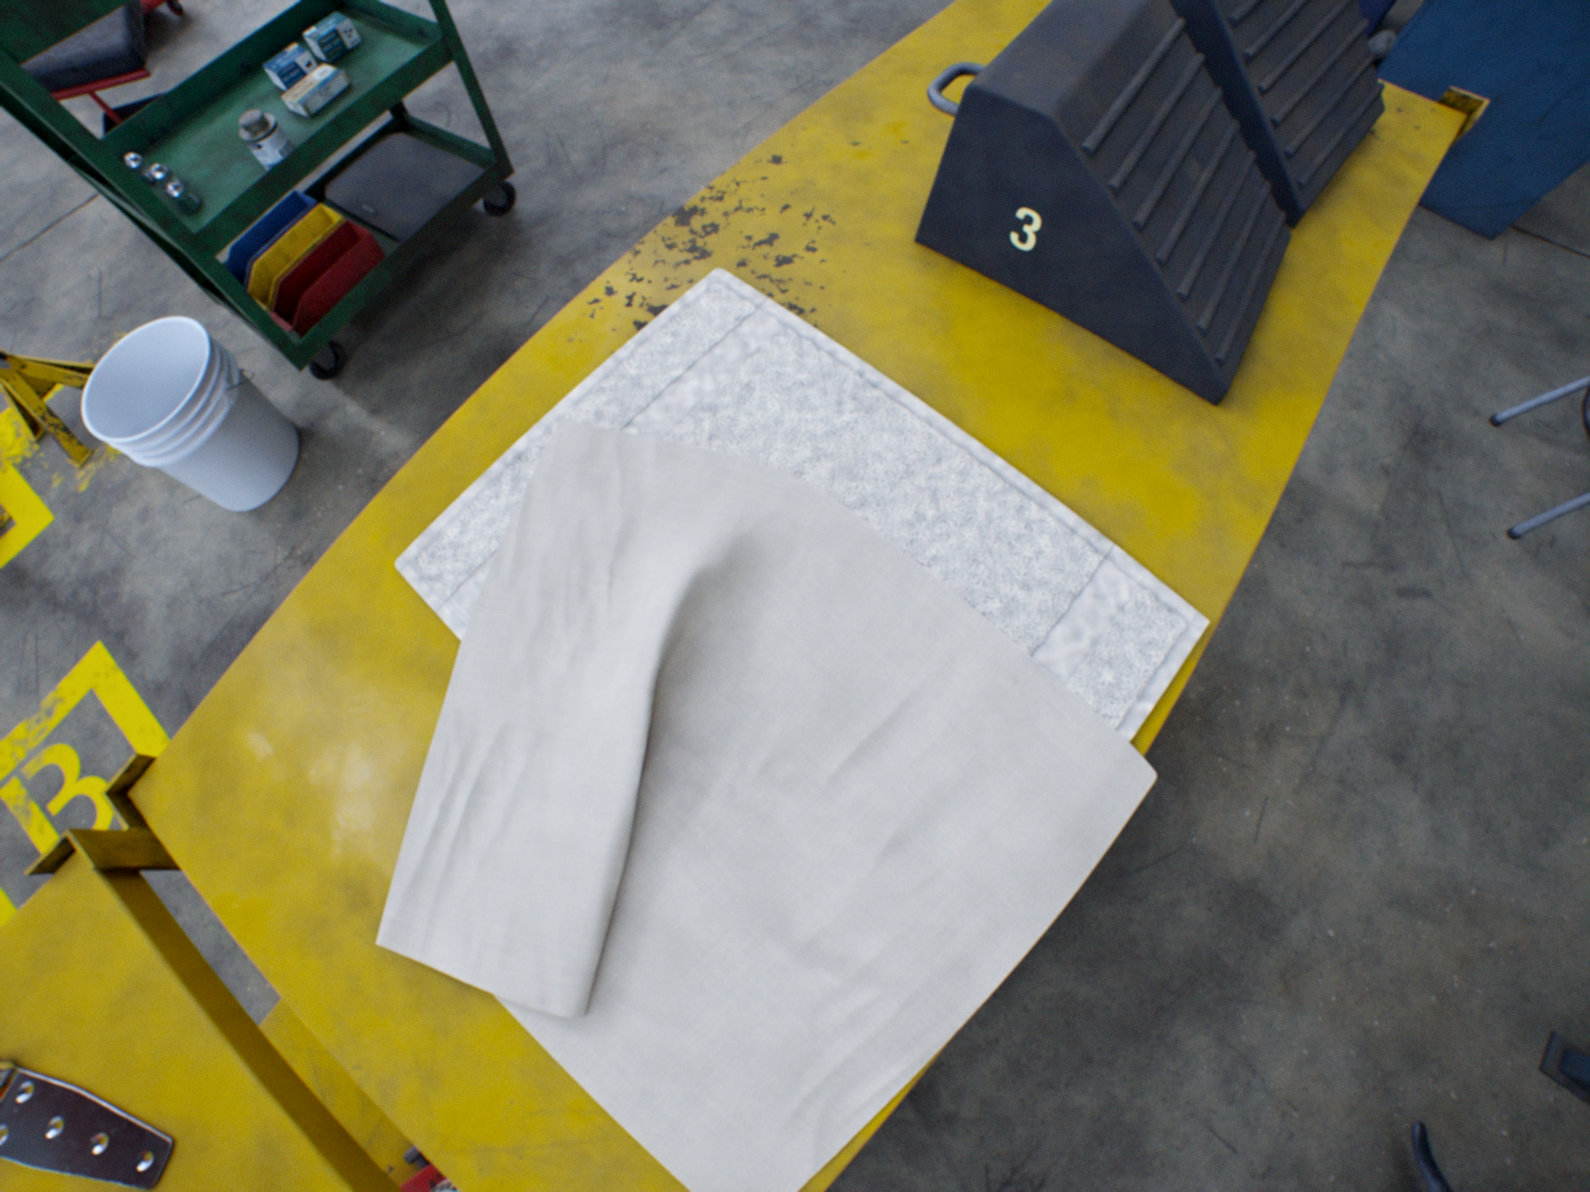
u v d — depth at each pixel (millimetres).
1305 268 517
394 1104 352
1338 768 1283
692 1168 340
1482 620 1365
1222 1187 1058
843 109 580
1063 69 383
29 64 1553
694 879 387
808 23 2054
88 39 1578
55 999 372
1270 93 480
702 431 473
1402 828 1237
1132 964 1196
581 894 374
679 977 374
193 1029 365
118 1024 366
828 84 1937
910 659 421
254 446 1432
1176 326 439
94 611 1486
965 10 634
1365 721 1309
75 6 876
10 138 2072
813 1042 360
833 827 393
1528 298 1647
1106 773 396
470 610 440
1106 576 434
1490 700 1308
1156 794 1291
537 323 1673
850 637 426
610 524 453
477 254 1762
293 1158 342
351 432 1603
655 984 373
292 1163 342
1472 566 1406
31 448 1650
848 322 502
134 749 1375
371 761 416
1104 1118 1110
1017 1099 1131
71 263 1871
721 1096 352
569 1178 339
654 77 1979
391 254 1539
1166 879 1240
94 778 1356
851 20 2055
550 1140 346
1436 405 1544
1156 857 1254
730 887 385
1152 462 461
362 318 1716
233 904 389
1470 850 1215
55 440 1587
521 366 501
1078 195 404
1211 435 467
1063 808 391
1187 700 1344
